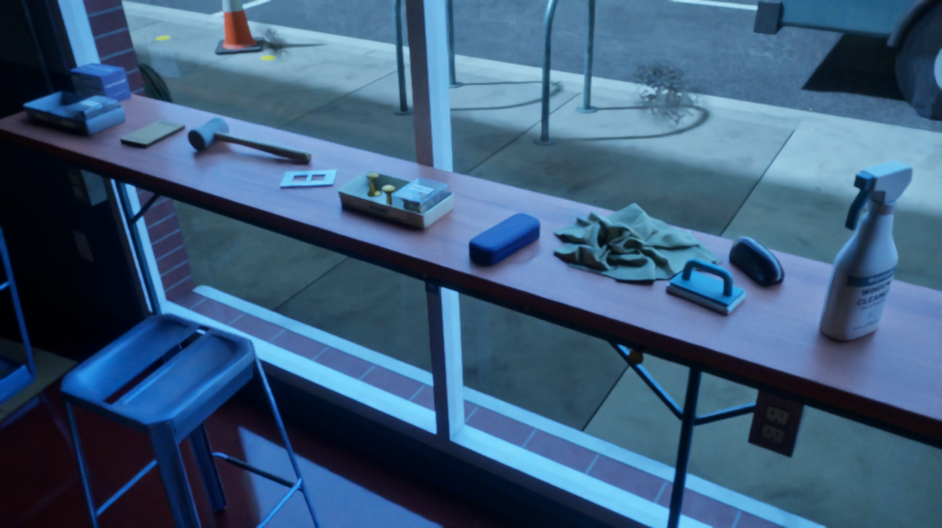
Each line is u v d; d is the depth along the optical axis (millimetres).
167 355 1957
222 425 2650
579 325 1380
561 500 2141
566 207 1610
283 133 1988
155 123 2039
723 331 1245
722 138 4546
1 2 2452
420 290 3305
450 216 1592
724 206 3851
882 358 1177
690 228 3679
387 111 5065
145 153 1907
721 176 4130
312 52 6192
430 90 1740
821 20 4761
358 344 3005
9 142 2839
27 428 2666
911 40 4554
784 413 1250
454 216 1592
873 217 1128
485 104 5120
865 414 1119
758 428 1292
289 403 2633
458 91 5342
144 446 2577
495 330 3054
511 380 2802
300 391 2572
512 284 1376
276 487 2412
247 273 3459
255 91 5462
